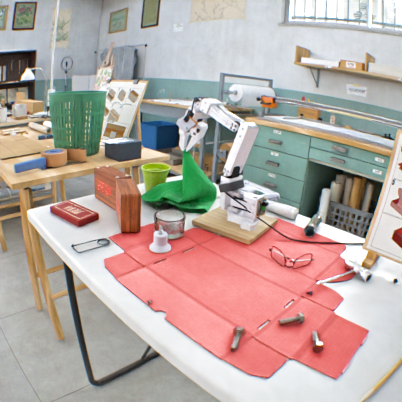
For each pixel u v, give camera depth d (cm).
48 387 103.8
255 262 70.5
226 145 277.7
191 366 42.6
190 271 65.5
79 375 113.7
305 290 61.1
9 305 145.3
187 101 361.5
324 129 212.2
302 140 216.8
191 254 71.9
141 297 56.1
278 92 311.6
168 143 412.8
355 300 58.3
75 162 123.0
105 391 108.5
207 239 79.1
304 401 36.2
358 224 229.8
